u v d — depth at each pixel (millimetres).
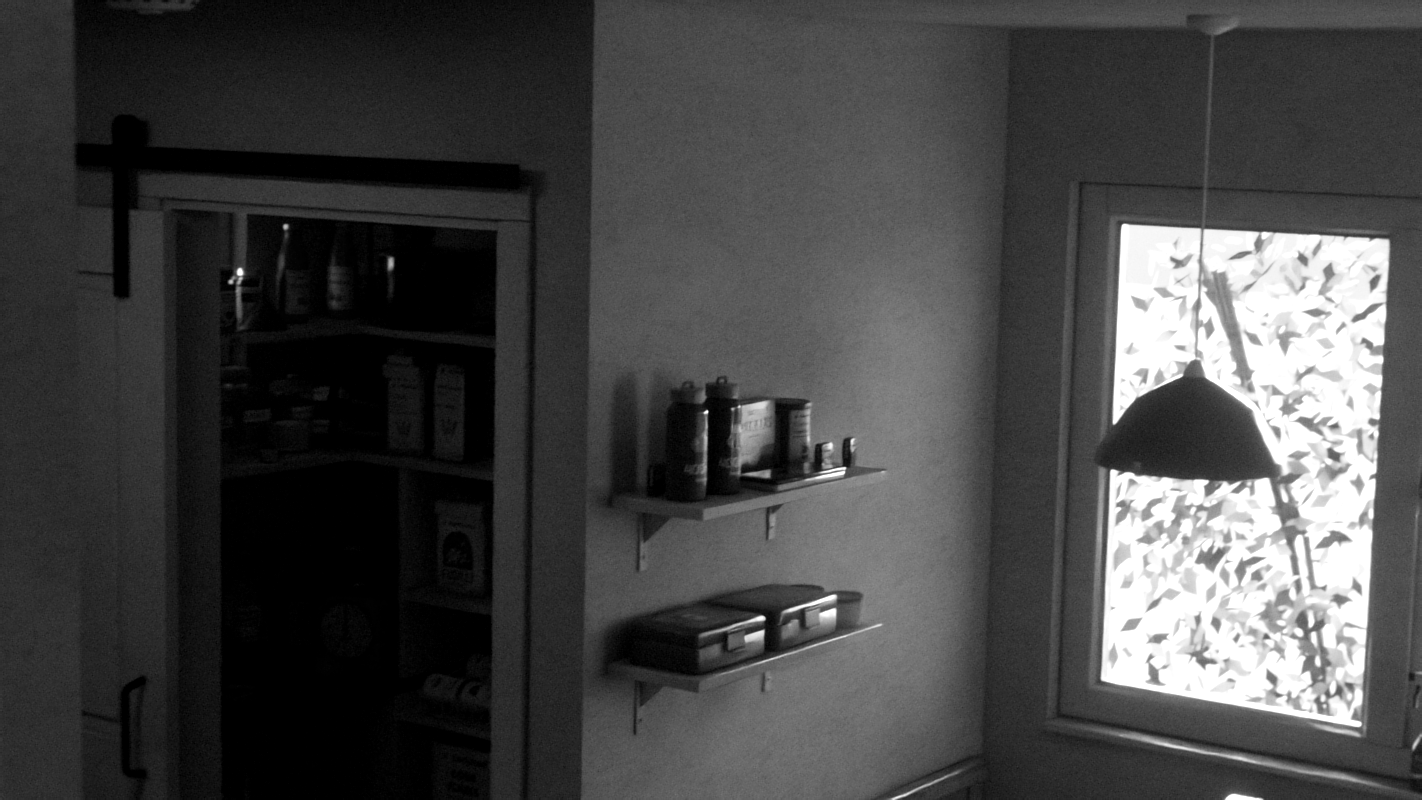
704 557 4114
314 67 4091
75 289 2139
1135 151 4686
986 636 4982
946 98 4639
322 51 4077
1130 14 3869
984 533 4933
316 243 5777
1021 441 4892
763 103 4131
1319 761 4626
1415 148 4362
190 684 4483
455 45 3901
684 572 4070
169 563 4355
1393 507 4494
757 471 4033
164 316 4290
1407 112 4364
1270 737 4681
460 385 5439
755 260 4156
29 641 2134
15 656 2123
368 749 5645
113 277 4350
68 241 2127
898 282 4557
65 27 2103
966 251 4760
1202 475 3771
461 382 5437
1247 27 4334
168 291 4292
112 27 4380
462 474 5393
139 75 4350
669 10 3886
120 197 4319
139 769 4421
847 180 4375
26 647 2132
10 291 2081
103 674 4483
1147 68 4655
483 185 3837
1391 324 4465
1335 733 4605
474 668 5648
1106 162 4724
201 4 4239
